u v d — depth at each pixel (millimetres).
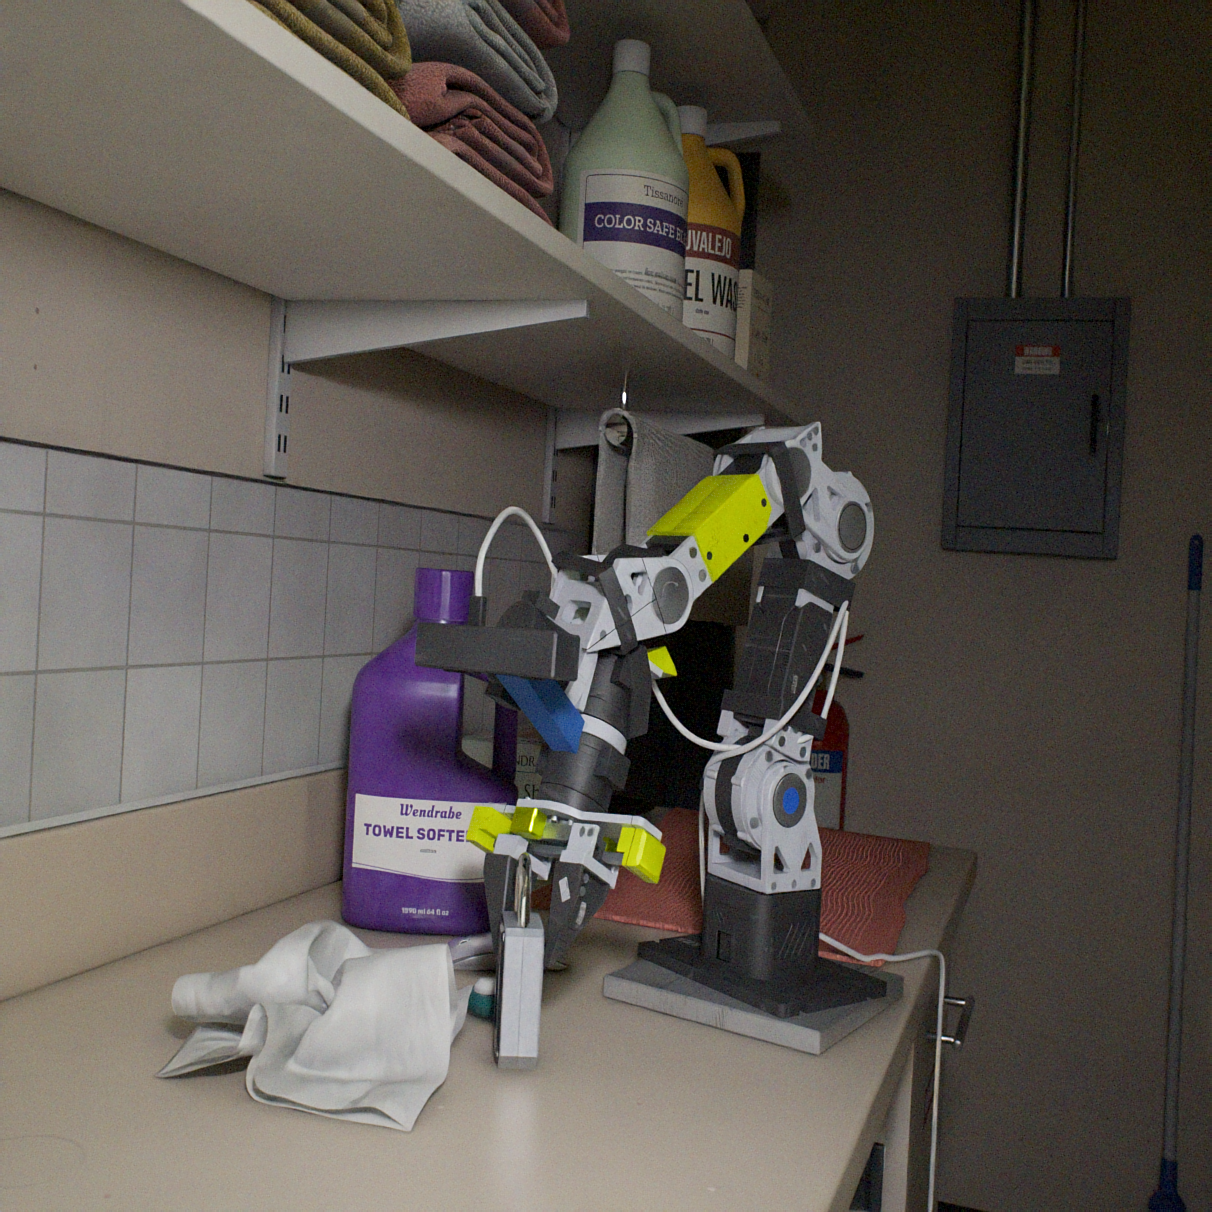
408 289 1170
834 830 1890
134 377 1089
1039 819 2825
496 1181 737
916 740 2917
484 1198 716
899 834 2927
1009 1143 2837
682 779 3009
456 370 1641
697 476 1590
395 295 1200
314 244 1028
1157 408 2754
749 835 1065
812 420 3007
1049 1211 2807
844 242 2987
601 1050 954
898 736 2930
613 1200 725
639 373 1543
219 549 1193
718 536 1024
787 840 1068
